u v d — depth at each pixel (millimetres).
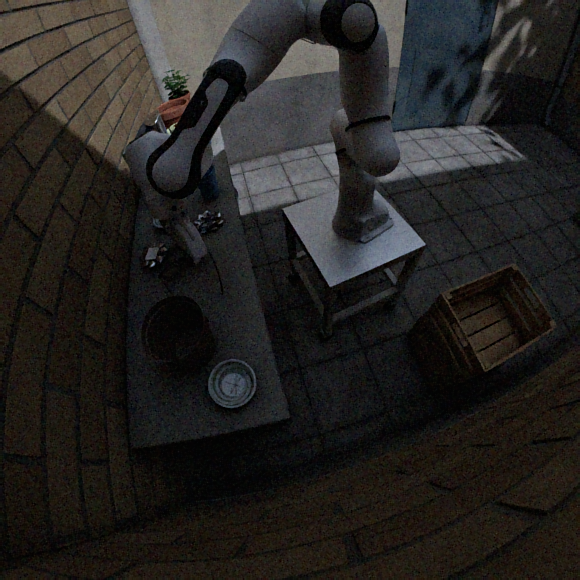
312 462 946
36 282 350
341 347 1211
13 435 221
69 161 494
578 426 167
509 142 2039
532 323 831
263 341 558
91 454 346
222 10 1155
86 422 368
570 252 1322
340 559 152
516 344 891
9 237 304
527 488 131
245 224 1685
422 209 1622
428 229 1529
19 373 269
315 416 1058
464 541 112
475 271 1340
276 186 1858
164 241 744
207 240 726
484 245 1426
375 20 332
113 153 731
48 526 200
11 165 314
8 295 285
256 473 950
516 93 1924
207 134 400
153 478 485
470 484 201
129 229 761
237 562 182
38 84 375
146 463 485
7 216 306
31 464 230
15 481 191
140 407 497
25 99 343
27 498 194
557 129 2095
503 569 67
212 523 339
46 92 405
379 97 508
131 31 1013
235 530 289
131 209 804
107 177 672
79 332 432
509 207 1577
